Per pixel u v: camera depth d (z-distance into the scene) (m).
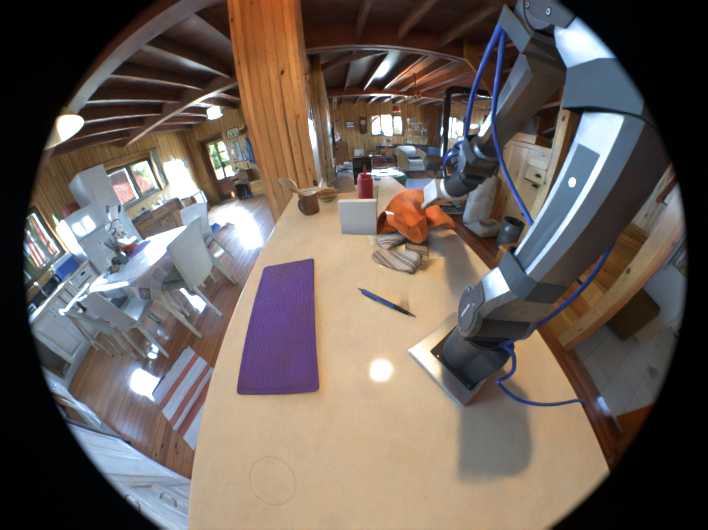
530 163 1.391
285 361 0.274
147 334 0.866
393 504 0.103
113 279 0.765
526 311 0.121
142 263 0.897
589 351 0.698
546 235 0.081
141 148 1.960
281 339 0.309
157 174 2.559
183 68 0.926
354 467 0.147
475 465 0.122
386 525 0.081
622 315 0.630
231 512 0.074
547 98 0.074
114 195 1.361
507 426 0.150
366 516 0.093
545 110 1.005
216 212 3.964
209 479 0.104
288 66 0.561
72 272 0.730
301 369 0.263
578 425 0.097
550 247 0.077
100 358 0.764
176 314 0.997
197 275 1.199
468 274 0.406
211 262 1.418
